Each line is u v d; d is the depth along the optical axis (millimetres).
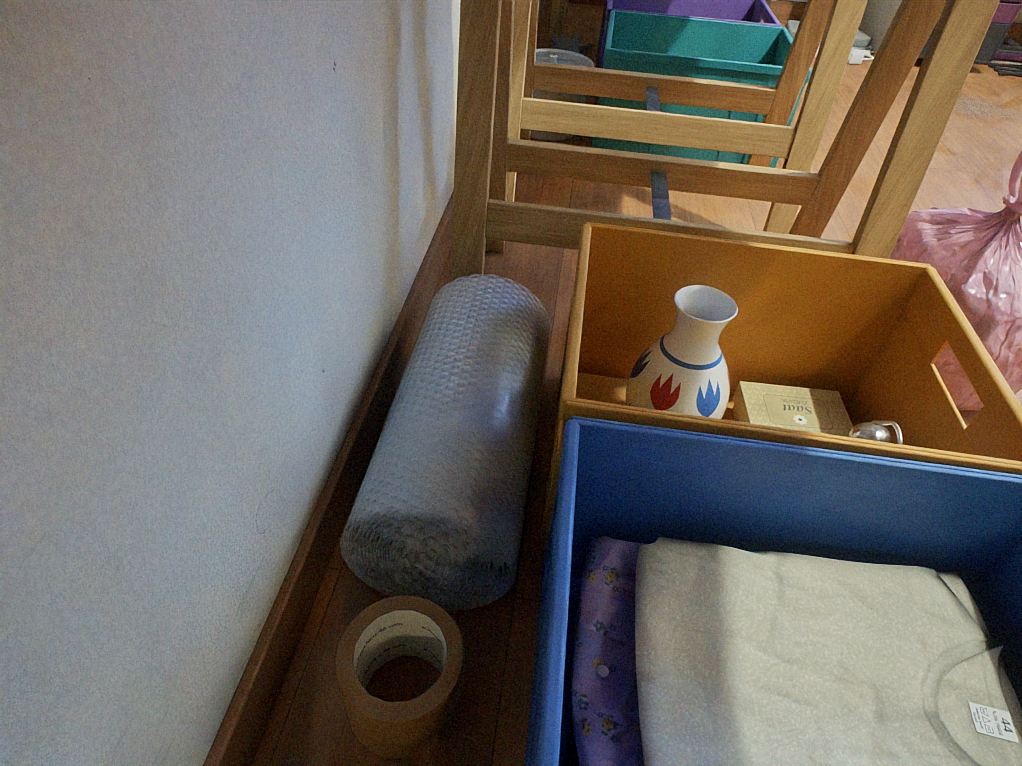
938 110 721
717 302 731
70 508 309
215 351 423
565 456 508
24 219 261
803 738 462
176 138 352
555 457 626
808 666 501
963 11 671
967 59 693
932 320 727
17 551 280
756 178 979
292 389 560
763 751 453
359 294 713
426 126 915
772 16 1583
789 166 1130
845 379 876
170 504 395
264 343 494
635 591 535
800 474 541
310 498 644
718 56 1566
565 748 565
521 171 1030
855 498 552
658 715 465
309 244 555
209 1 365
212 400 428
